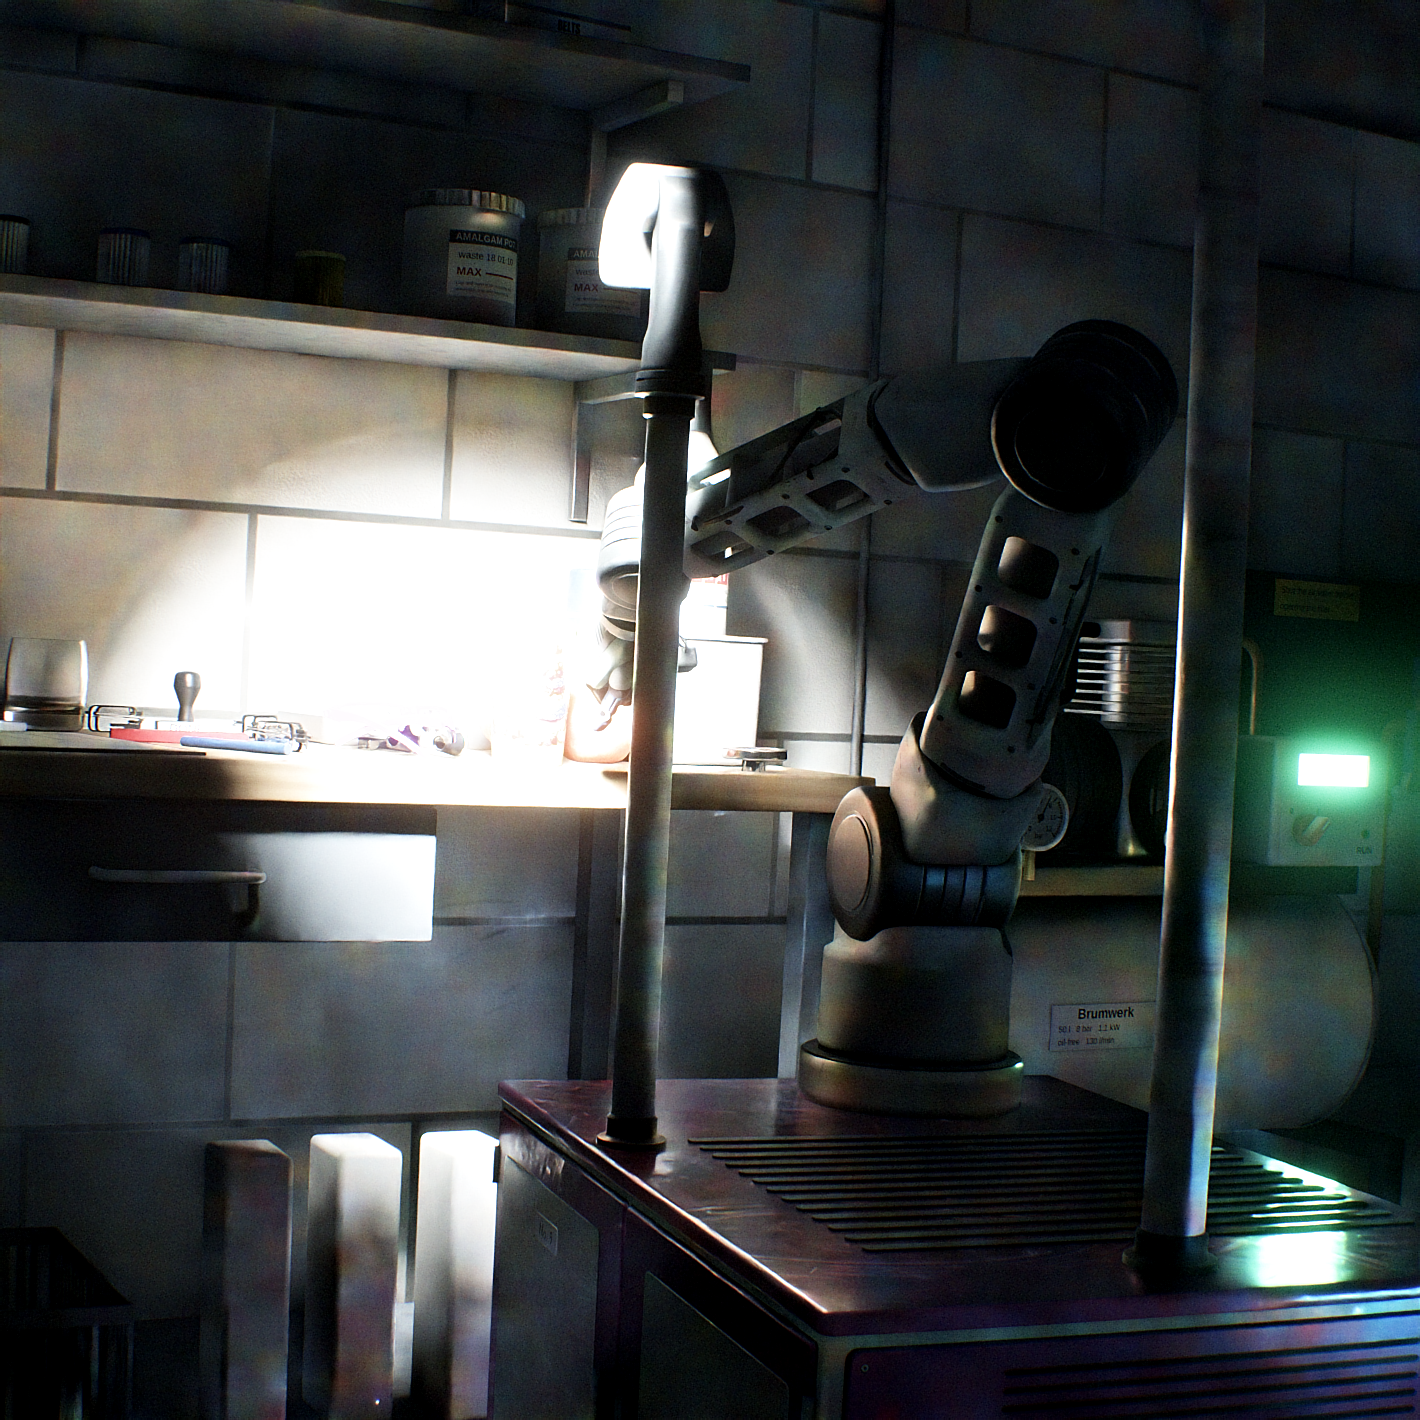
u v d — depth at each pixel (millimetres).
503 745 2191
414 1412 2284
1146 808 2696
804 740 2931
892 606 2983
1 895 1960
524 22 2525
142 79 2521
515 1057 2765
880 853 1944
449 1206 2259
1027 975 2587
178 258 2548
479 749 2504
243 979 2610
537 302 2628
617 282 1822
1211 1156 1806
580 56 2513
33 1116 2505
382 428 2664
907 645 2995
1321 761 2771
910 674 2999
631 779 1765
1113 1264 1459
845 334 2939
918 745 1917
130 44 2513
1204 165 1449
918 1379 1338
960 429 1721
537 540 2757
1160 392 1688
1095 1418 1374
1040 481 1694
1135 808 2709
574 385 2769
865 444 1764
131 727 2265
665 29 2811
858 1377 1327
